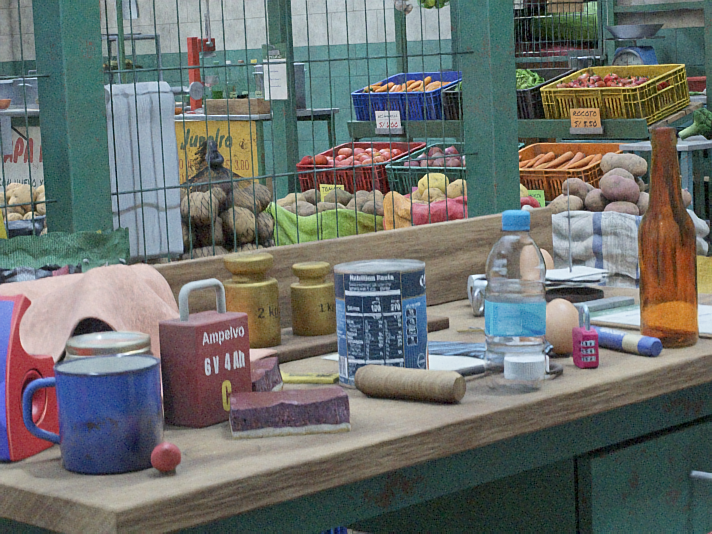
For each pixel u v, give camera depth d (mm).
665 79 7426
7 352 1483
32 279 2005
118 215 3035
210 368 1596
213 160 3477
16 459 1490
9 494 1419
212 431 1578
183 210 3411
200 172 3478
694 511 1869
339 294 1746
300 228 4475
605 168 3990
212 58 12355
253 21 12022
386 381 1675
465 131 3677
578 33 12361
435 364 1847
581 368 1792
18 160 11231
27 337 1757
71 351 1566
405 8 8582
